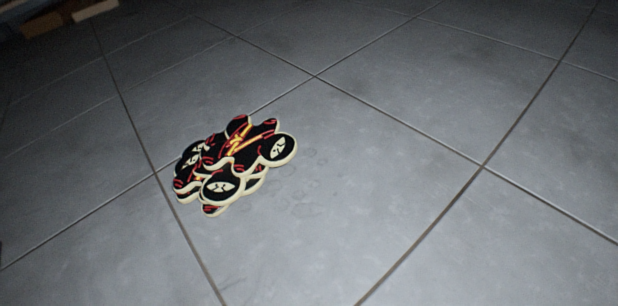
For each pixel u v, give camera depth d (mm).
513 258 236
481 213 276
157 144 448
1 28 1329
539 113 359
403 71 484
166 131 470
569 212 253
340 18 693
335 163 361
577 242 230
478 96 406
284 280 263
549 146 317
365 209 306
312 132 410
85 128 523
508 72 436
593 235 231
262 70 564
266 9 830
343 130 403
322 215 309
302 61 564
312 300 245
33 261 312
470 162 325
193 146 417
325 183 341
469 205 285
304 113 445
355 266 262
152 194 370
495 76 434
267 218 318
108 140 479
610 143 299
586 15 536
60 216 363
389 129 389
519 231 253
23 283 289
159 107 530
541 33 508
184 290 268
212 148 368
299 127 423
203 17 881
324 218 306
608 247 219
